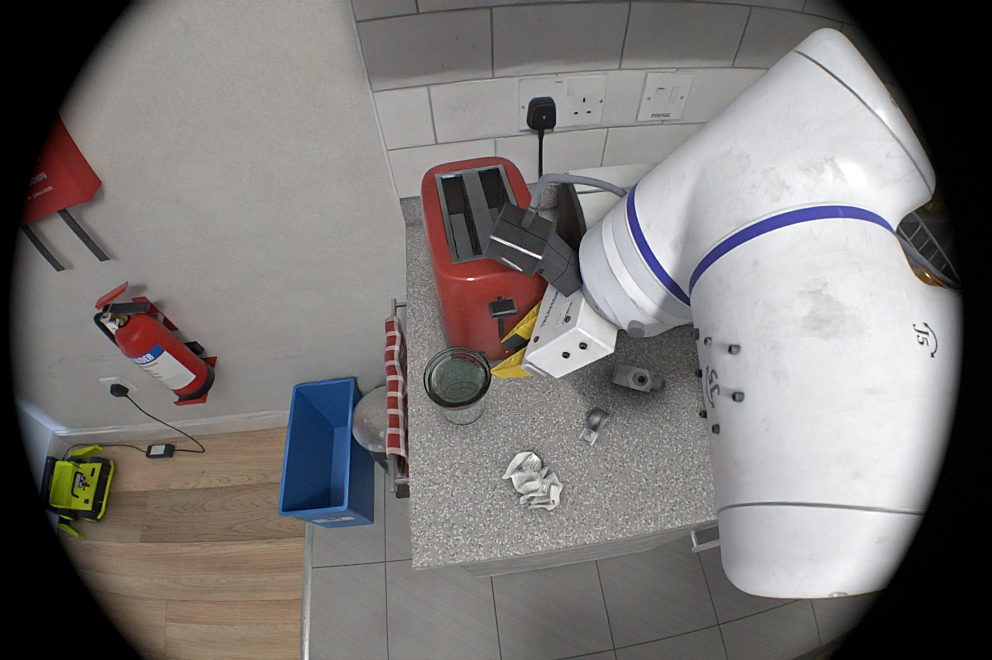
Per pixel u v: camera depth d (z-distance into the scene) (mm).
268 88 590
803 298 142
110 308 806
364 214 813
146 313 951
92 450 1469
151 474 1448
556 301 360
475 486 541
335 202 781
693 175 210
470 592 1220
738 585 140
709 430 175
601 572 1234
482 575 1121
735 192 181
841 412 120
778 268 153
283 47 546
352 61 579
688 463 544
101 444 1517
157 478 1439
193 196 720
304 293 978
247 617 1181
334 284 966
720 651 1080
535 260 298
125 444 1517
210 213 756
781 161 171
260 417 1468
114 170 644
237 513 1368
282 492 1092
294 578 1250
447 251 520
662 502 518
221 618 1176
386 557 1284
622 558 1253
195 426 1469
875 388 117
